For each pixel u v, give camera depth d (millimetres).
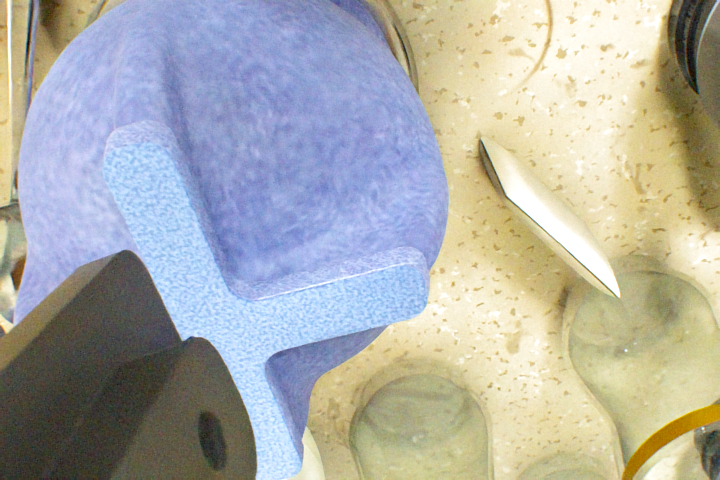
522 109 216
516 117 217
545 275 248
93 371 65
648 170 229
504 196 192
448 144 220
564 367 271
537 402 280
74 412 61
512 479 303
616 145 224
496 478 302
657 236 243
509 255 243
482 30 203
